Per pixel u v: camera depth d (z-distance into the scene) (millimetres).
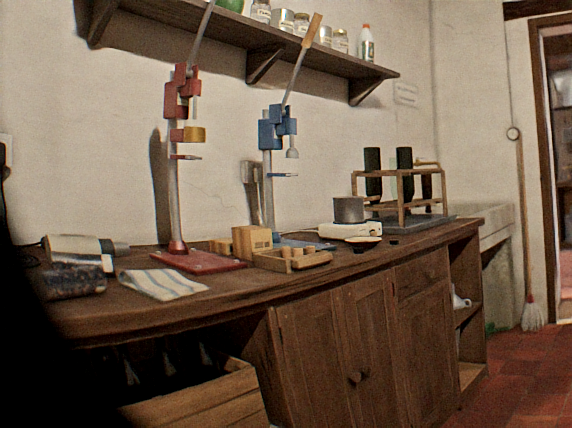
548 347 2190
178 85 958
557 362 1964
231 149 1433
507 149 2930
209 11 993
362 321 1100
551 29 3336
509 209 2730
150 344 736
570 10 2965
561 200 5383
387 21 2693
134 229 961
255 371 742
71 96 834
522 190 2747
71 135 816
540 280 2682
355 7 2372
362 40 2219
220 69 1438
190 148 1251
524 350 2181
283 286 825
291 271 912
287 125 1286
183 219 1157
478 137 3012
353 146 2183
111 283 558
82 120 862
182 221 1151
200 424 533
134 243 946
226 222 1335
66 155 787
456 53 3182
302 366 830
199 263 834
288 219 1647
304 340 868
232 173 1415
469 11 3211
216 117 1389
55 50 791
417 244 1426
